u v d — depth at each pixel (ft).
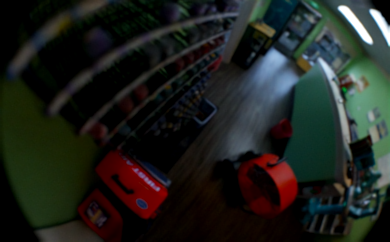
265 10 6.444
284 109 7.026
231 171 4.040
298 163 3.703
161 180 2.649
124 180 1.731
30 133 0.454
